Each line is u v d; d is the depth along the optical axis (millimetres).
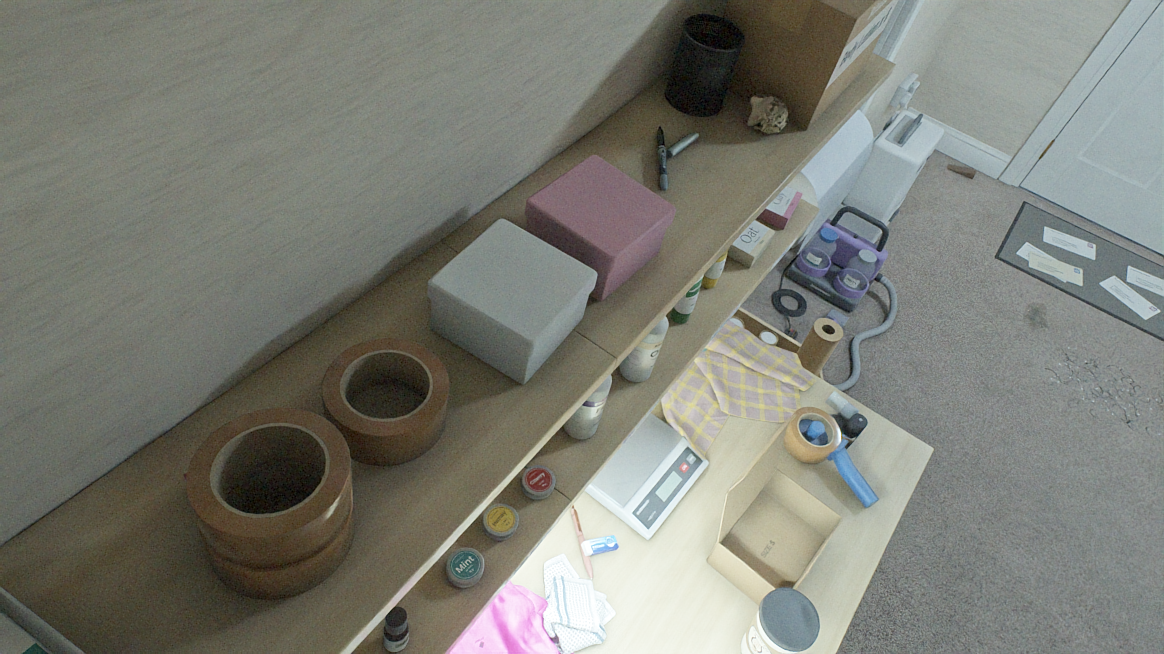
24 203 491
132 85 504
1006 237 3729
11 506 615
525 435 763
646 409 1183
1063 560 2699
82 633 599
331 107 650
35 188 492
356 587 649
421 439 709
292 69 597
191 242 609
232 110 573
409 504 699
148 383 655
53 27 452
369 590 649
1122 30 3420
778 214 1479
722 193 1045
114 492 664
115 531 646
